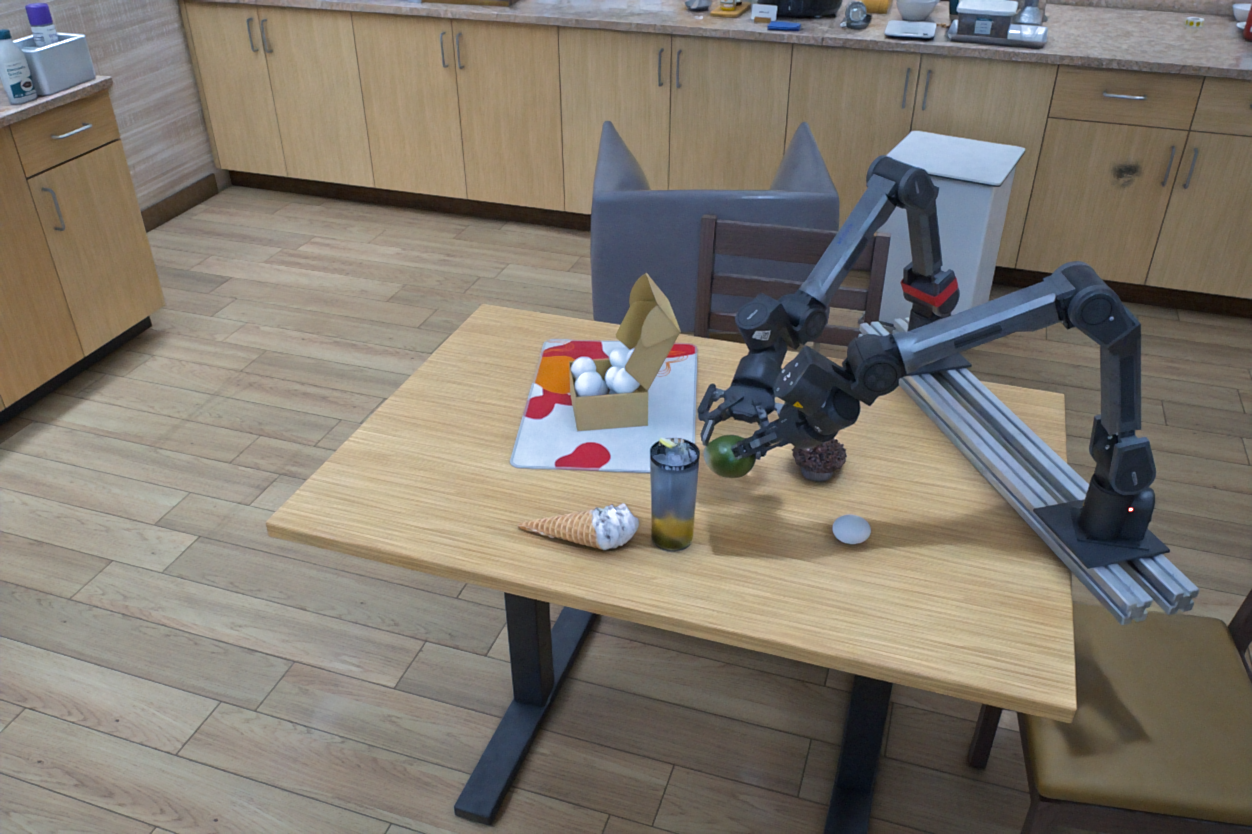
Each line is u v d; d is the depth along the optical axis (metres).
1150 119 3.481
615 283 3.004
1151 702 1.676
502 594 2.565
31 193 3.062
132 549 2.710
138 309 3.560
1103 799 1.548
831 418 1.373
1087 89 3.495
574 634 2.408
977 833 1.995
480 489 1.684
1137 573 1.485
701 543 1.569
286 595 2.563
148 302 3.600
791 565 1.526
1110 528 1.482
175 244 4.386
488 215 4.612
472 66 4.169
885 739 2.187
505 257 4.262
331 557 2.683
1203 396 3.342
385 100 4.376
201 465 3.029
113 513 2.839
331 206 4.744
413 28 4.163
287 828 2.007
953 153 3.467
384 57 4.272
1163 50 3.493
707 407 1.661
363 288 4.021
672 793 2.075
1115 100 3.485
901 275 3.560
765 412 1.615
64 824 2.012
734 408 1.633
